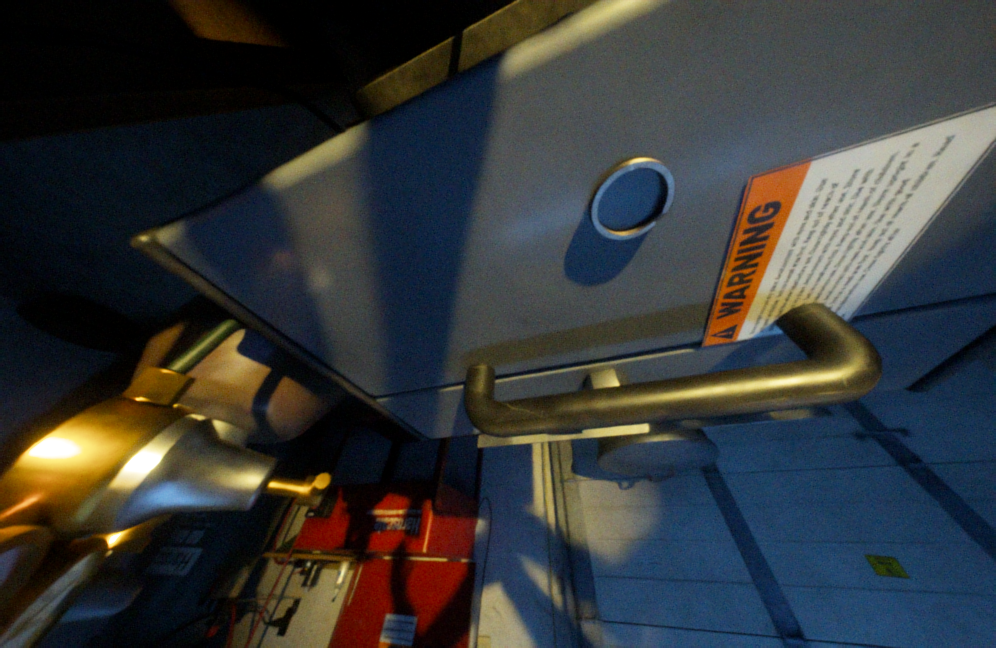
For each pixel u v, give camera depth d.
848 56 0.075
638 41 0.074
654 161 0.092
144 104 0.345
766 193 0.101
